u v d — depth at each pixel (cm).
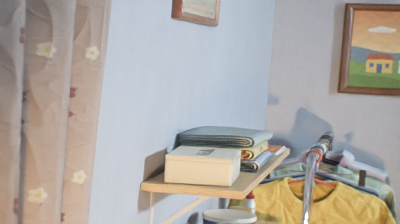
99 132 132.5
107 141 136.9
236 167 165.2
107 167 138.1
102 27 82.4
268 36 314.6
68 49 71.3
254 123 299.3
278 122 327.9
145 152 160.2
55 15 70.3
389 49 313.6
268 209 240.9
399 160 316.9
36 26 69.9
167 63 170.5
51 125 71.2
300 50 323.7
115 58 137.0
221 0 219.7
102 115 133.2
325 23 320.5
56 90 71.1
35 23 69.9
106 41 83.3
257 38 287.8
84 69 82.1
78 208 83.7
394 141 316.9
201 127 199.1
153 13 156.9
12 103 59.9
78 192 83.4
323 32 321.0
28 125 70.6
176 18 171.0
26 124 70.5
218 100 228.2
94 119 83.6
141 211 161.3
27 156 70.7
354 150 321.0
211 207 232.5
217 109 228.0
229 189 154.8
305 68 323.7
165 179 159.3
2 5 59.0
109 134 137.6
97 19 82.0
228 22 232.3
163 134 172.5
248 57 272.4
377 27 314.1
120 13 137.5
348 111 320.6
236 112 259.1
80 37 81.5
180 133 187.5
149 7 153.9
